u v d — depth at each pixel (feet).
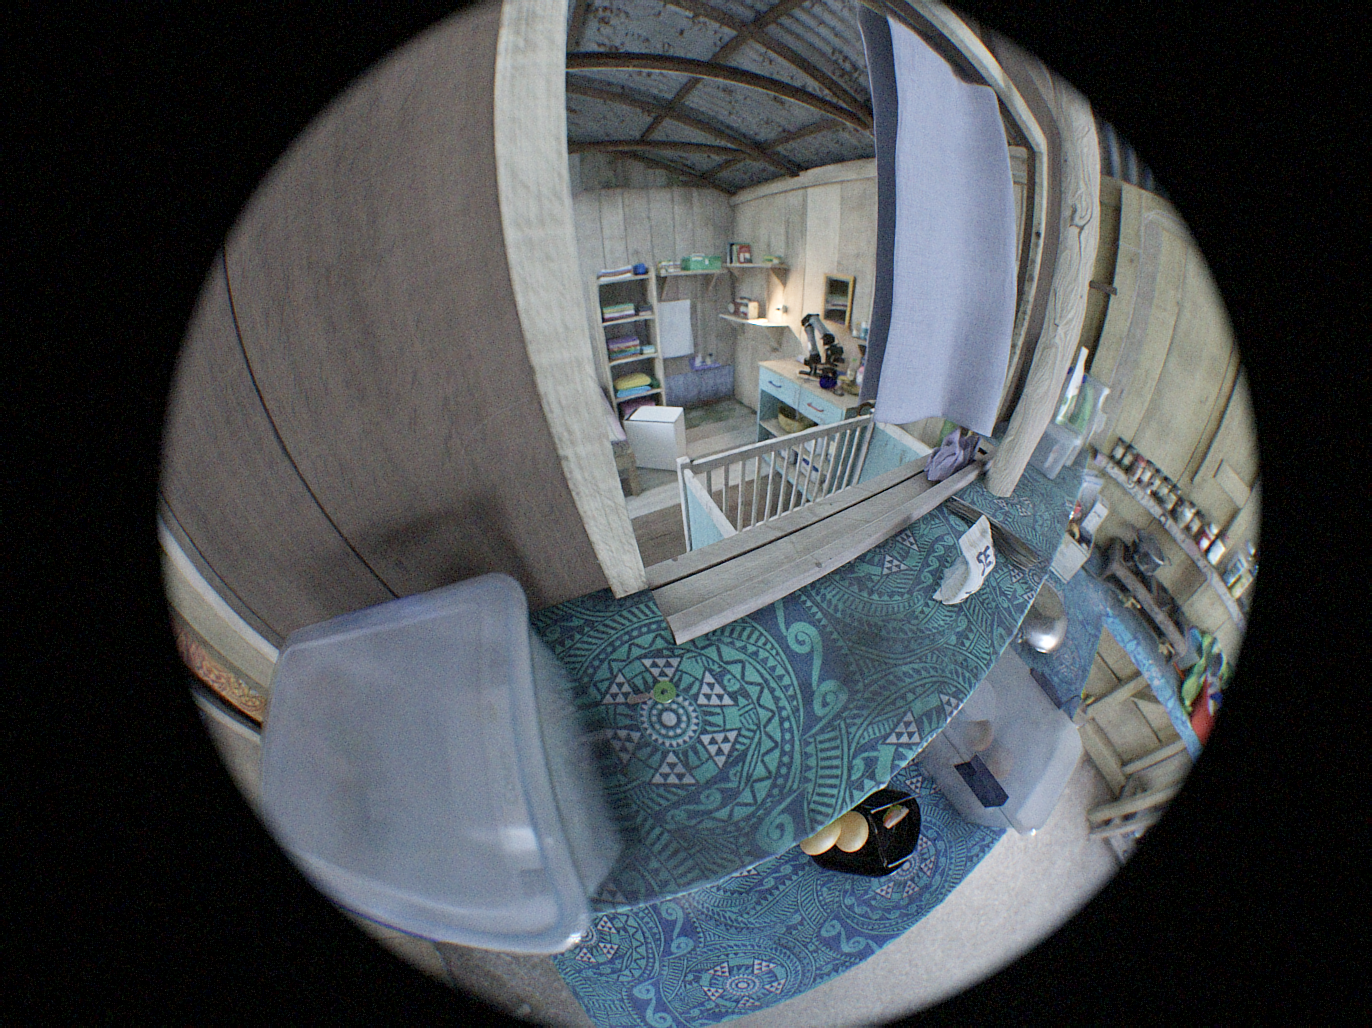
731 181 6.720
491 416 0.709
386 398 0.519
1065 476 1.827
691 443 9.773
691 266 7.712
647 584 1.282
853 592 1.232
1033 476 1.824
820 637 1.095
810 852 0.947
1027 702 1.431
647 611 1.213
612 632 1.138
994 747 1.275
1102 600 1.825
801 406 6.583
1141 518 1.675
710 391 11.727
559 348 0.632
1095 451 2.312
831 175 4.190
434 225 0.358
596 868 0.482
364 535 0.647
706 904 0.841
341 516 0.570
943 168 0.785
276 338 0.219
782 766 0.752
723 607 1.129
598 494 0.922
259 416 0.258
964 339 1.441
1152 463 1.389
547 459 0.862
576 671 1.007
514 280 0.491
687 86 2.421
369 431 0.529
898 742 0.748
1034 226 1.005
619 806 0.654
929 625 1.067
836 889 0.834
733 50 1.429
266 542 0.382
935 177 0.790
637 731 0.851
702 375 11.167
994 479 1.636
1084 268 0.584
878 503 1.857
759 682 0.979
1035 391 1.190
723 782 0.724
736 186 7.039
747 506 7.506
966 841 0.822
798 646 1.074
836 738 0.799
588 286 7.604
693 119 3.442
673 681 0.993
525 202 0.393
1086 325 1.849
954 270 1.235
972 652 0.936
